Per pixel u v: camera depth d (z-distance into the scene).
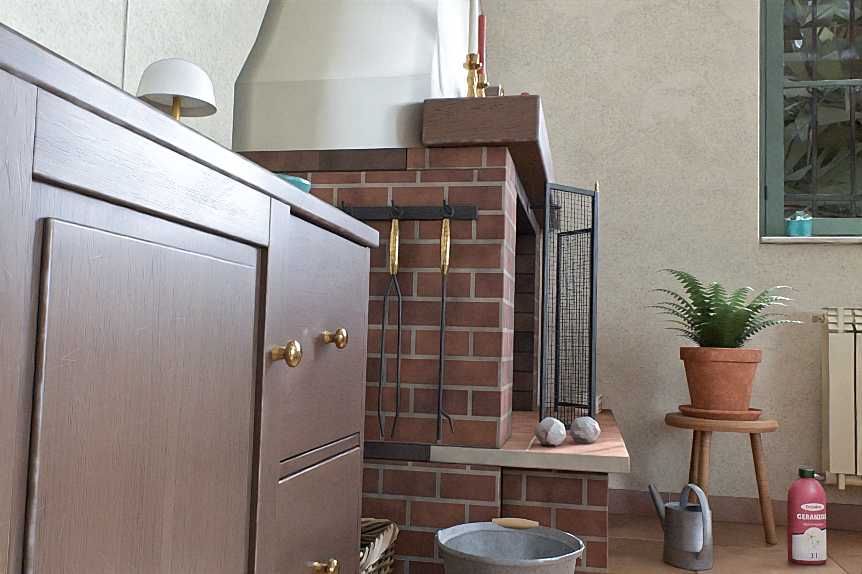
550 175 2.056
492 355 1.611
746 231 2.666
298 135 1.733
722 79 2.717
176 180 0.634
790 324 2.617
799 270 2.623
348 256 1.153
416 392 1.638
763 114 2.796
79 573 0.524
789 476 2.585
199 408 0.682
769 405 2.612
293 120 1.737
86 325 0.527
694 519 2.030
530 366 2.544
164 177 0.616
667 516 2.085
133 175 0.574
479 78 1.848
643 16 2.787
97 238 0.537
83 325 0.524
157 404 0.616
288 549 0.937
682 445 2.659
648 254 2.726
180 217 0.641
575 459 1.563
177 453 0.647
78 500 0.522
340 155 1.709
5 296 0.450
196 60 1.602
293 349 0.822
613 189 2.766
